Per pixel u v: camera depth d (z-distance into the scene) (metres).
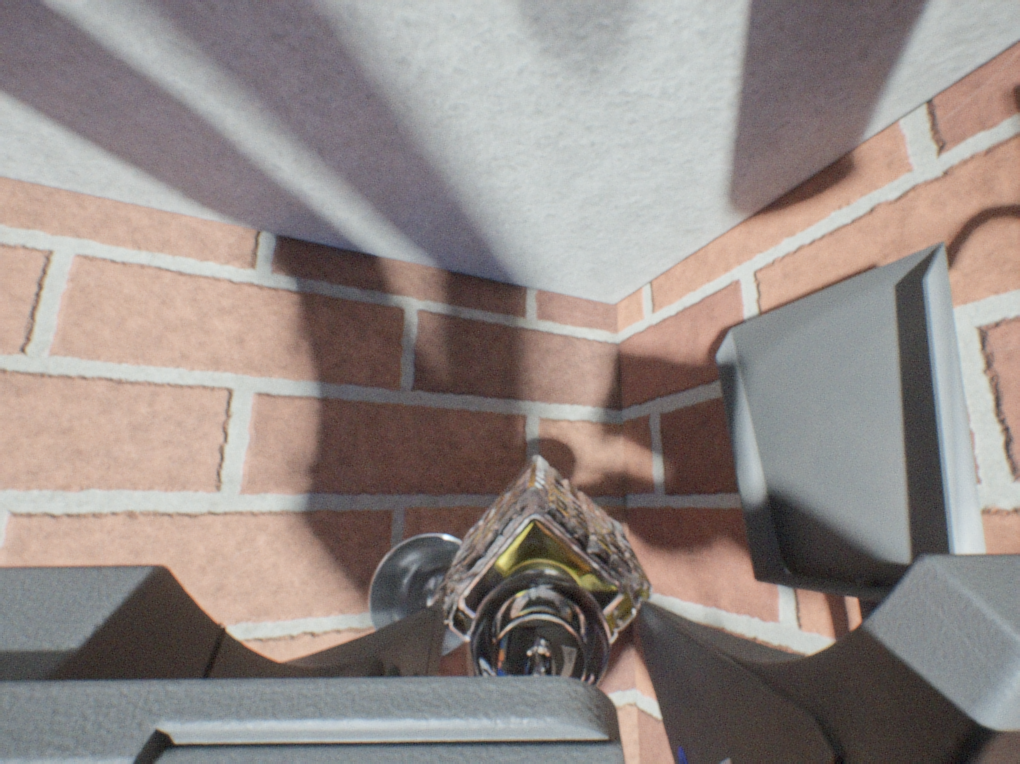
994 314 0.221
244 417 0.341
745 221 0.360
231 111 0.255
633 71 0.232
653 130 0.269
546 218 0.351
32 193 0.316
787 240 0.325
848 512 0.234
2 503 0.278
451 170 0.300
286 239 0.380
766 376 0.280
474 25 0.210
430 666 0.128
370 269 0.405
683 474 0.394
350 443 0.368
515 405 0.436
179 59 0.225
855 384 0.234
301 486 0.347
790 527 0.261
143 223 0.340
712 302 0.383
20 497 0.282
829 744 0.055
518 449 0.428
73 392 0.303
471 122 0.263
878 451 0.223
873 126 0.267
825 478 0.245
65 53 0.222
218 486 0.325
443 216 0.348
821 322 0.252
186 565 0.309
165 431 0.319
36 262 0.309
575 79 0.237
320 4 0.201
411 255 0.402
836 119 0.262
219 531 0.320
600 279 0.446
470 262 0.414
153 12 0.204
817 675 0.058
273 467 0.342
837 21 0.209
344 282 0.393
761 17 0.207
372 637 0.099
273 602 0.324
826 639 0.275
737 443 0.277
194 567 0.310
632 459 0.458
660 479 0.419
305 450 0.353
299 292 0.376
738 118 0.261
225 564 0.317
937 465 0.202
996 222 0.223
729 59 0.226
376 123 0.263
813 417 0.253
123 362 0.317
